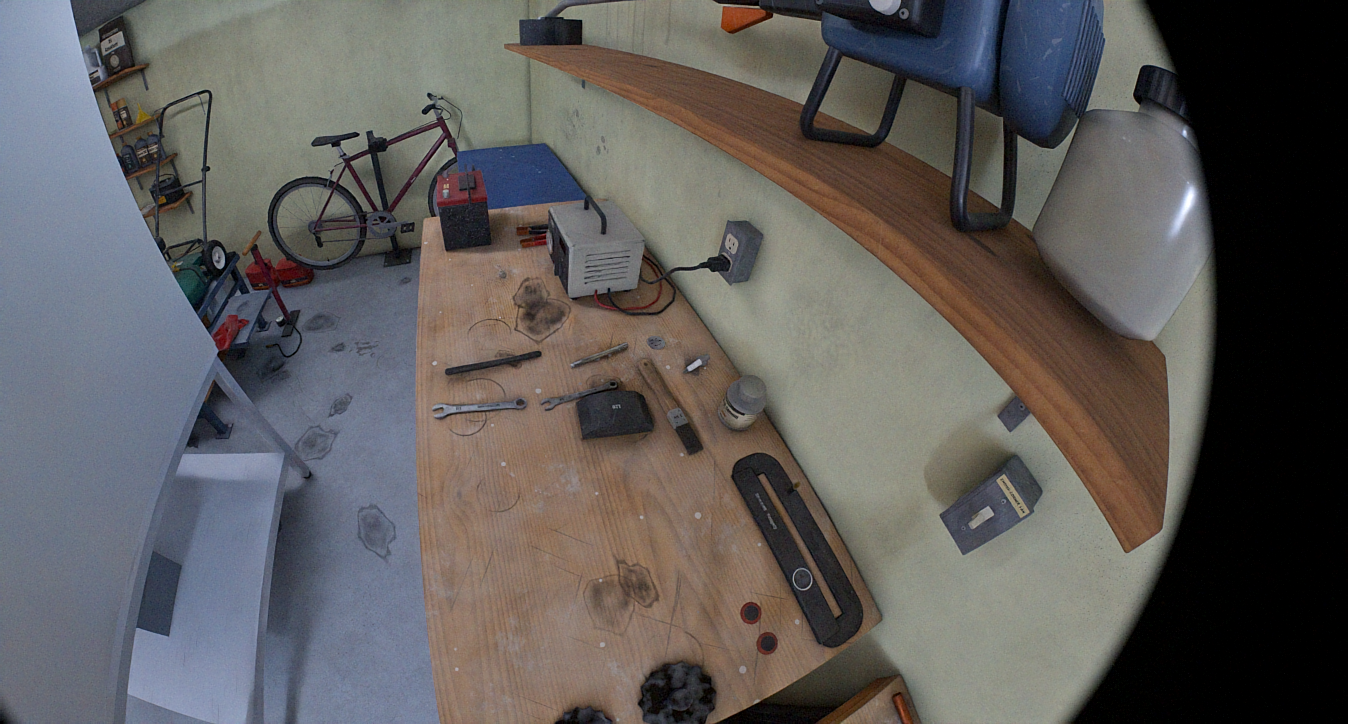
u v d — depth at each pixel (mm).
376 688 817
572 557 465
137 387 599
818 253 477
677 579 429
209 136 1873
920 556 290
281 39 1674
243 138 1963
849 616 335
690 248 839
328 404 1710
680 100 333
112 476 466
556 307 867
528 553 470
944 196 192
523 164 1650
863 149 260
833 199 176
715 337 787
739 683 307
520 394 686
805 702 424
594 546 476
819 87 221
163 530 916
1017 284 108
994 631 154
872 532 378
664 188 907
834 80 374
